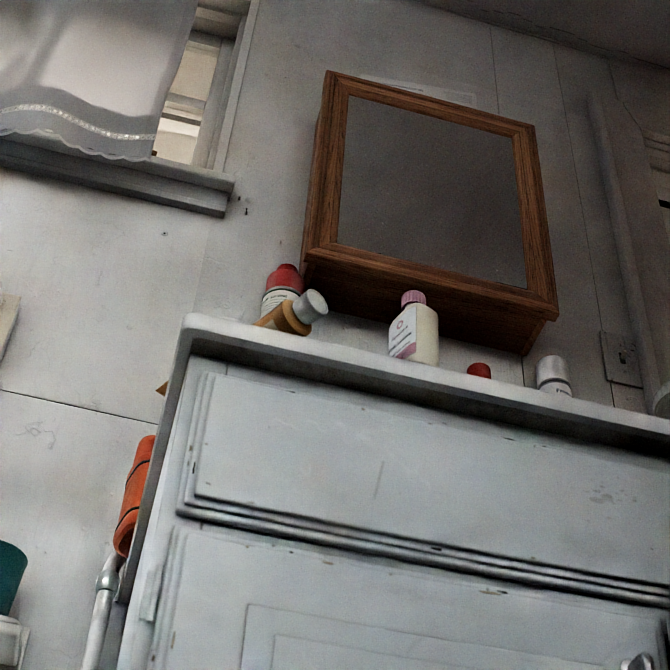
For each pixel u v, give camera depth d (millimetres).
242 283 1701
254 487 859
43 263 1620
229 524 847
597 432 1007
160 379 1529
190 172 1784
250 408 912
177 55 1921
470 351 1730
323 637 780
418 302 1059
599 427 1002
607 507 939
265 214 1825
